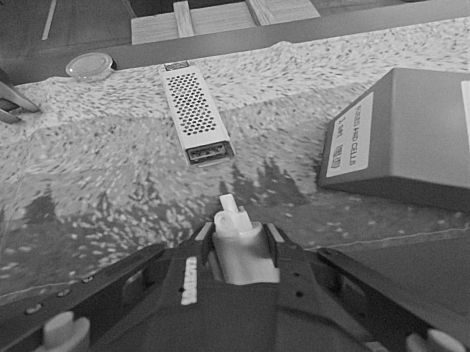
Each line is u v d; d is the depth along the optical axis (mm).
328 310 116
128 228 143
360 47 199
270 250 98
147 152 167
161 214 145
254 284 54
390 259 124
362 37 205
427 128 81
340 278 67
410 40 198
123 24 1477
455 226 128
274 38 215
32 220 146
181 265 57
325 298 119
